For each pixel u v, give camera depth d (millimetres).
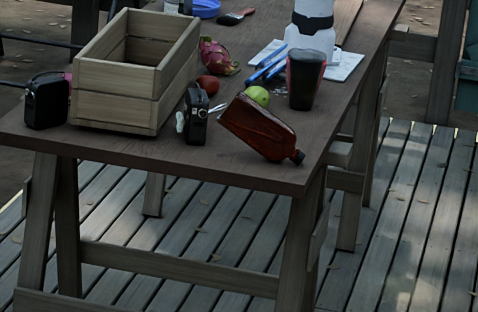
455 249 4767
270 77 3709
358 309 4268
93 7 6199
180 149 3230
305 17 3893
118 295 4208
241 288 3835
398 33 4556
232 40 4127
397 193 5203
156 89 3206
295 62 3522
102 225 4670
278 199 5034
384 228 4879
